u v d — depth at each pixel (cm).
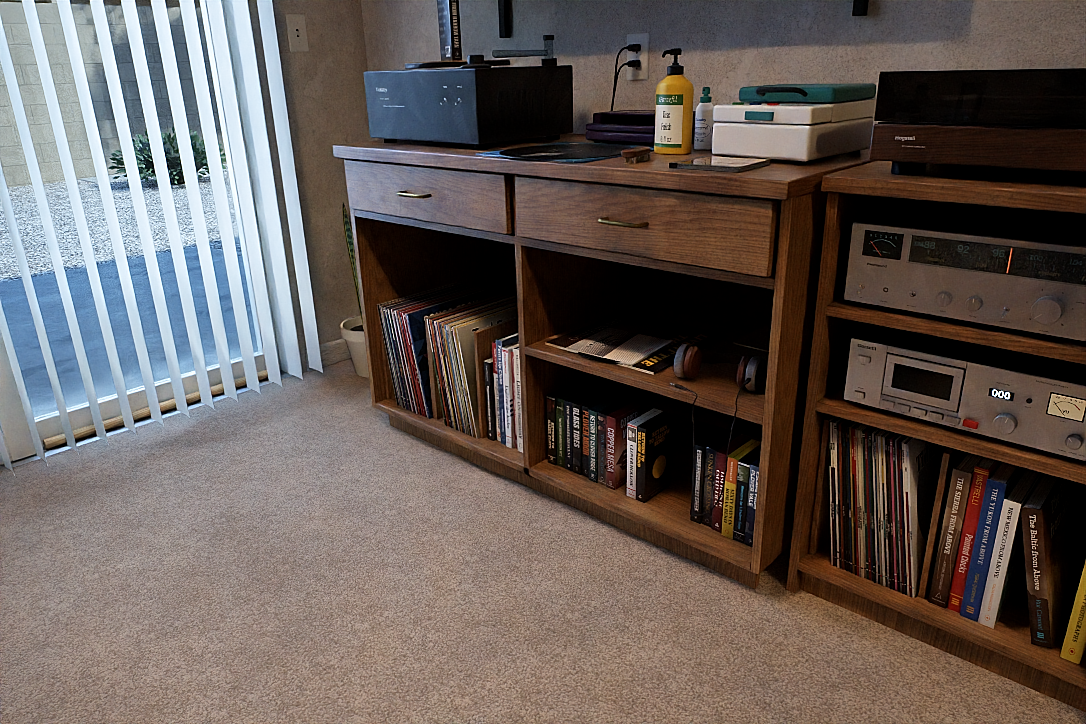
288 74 260.7
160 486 213.1
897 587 150.2
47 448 234.6
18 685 144.6
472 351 211.5
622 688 139.6
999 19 149.1
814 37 173.2
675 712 134.1
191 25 225.4
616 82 201.0
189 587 170.7
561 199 162.9
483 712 135.3
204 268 246.6
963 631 140.0
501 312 219.4
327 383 279.8
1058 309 115.0
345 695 139.9
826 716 132.4
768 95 152.9
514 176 172.7
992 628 139.8
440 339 213.1
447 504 200.0
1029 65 148.0
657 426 177.3
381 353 237.1
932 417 133.8
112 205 218.7
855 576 154.9
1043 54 146.0
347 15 271.7
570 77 203.7
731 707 134.8
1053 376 121.4
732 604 160.2
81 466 225.4
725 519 166.1
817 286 146.6
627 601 162.0
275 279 267.2
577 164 156.2
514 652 148.9
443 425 223.3
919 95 162.2
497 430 212.3
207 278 247.3
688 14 192.0
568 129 207.7
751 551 162.1
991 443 129.3
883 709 133.4
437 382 219.8
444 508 198.2
